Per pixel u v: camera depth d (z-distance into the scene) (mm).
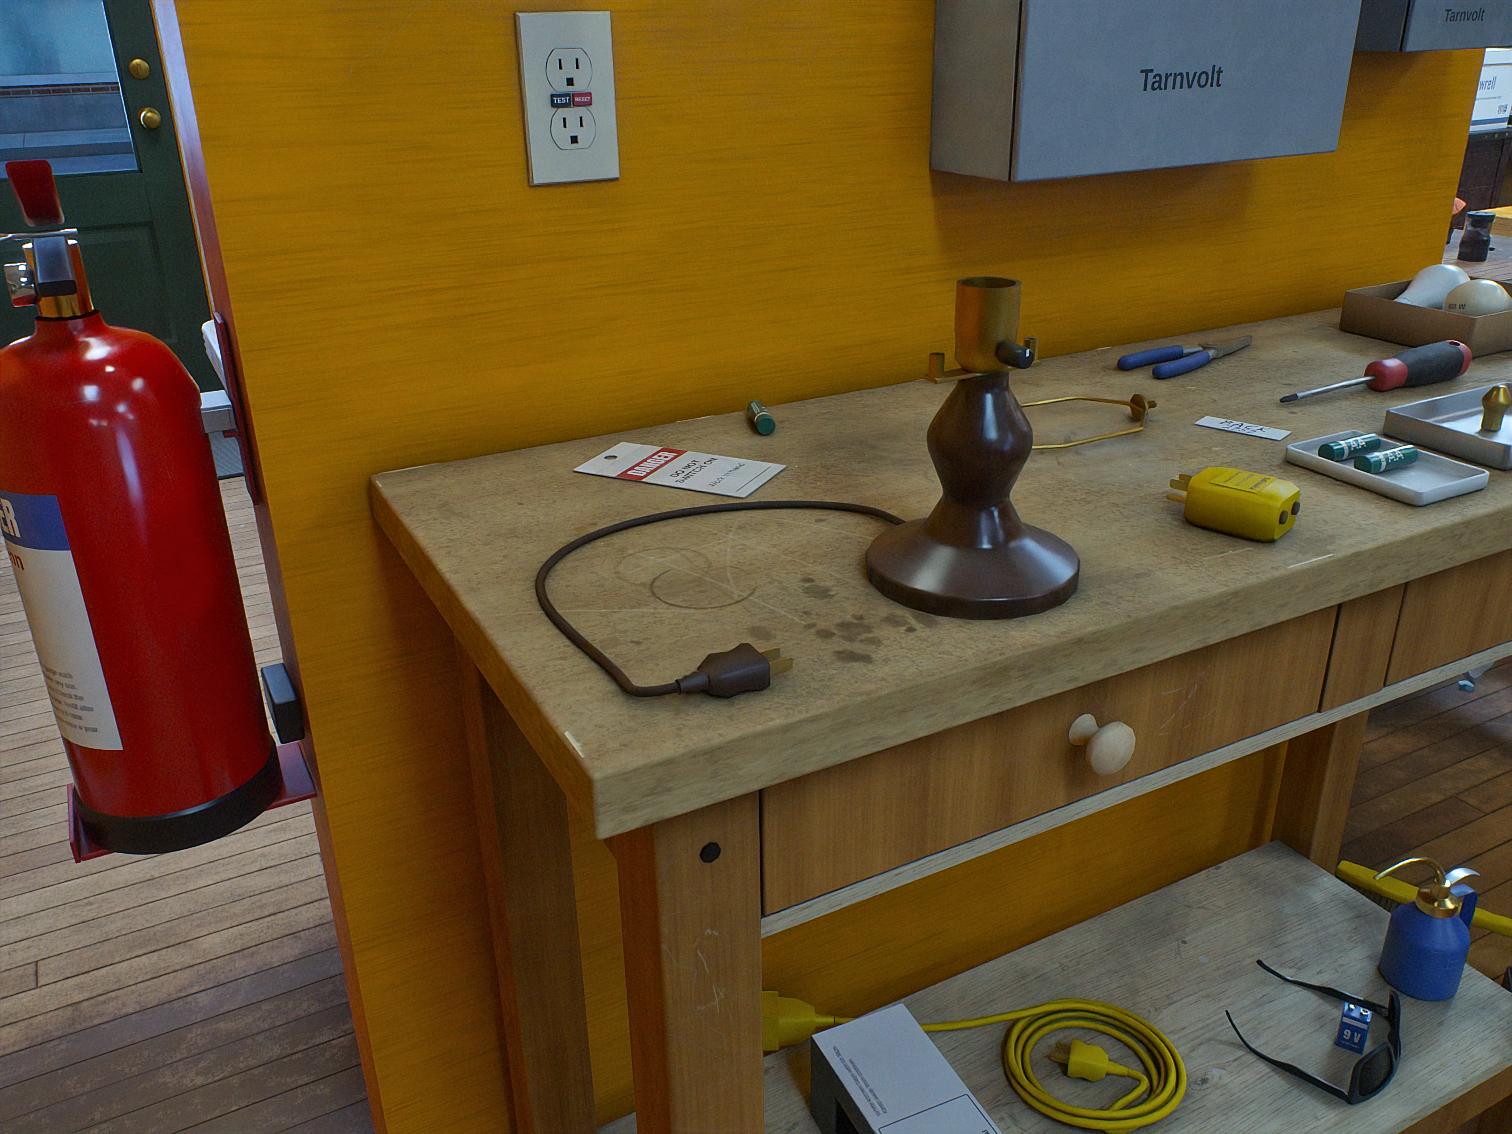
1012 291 653
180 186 3879
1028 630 667
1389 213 1349
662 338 994
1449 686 2373
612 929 1191
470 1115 1190
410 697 1002
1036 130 952
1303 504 825
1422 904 1320
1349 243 1336
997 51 949
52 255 799
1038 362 693
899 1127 1075
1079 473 887
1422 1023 1306
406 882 1063
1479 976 1367
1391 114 1296
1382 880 1764
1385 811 2014
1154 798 1528
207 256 921
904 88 1017
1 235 801
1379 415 997
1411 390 1059
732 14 927
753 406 1002
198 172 847
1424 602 874
